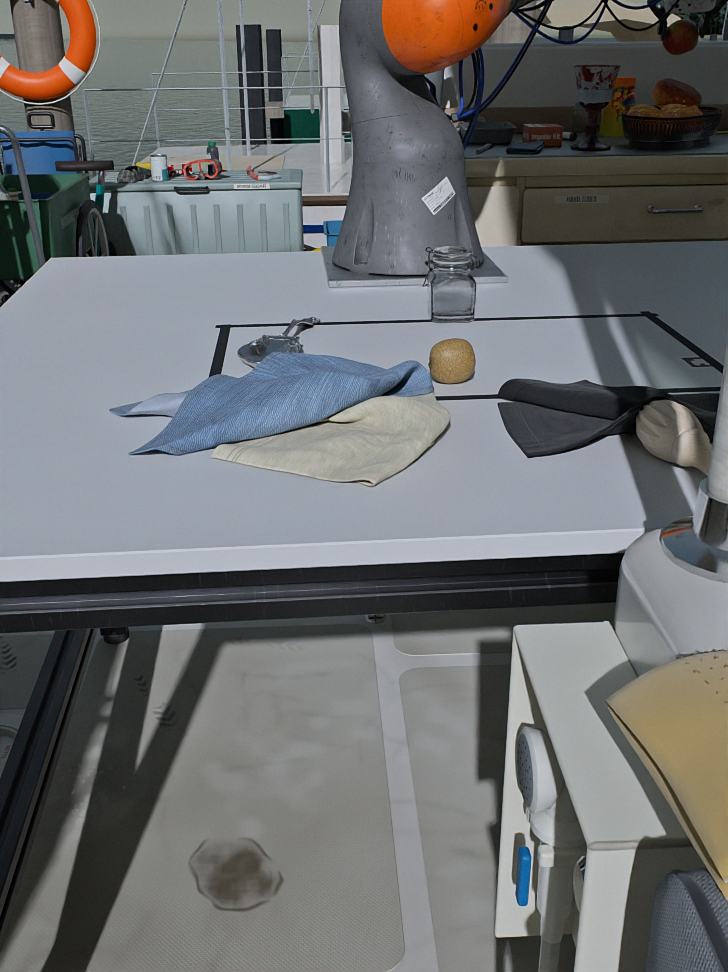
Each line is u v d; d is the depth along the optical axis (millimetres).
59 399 1023
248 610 756
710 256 1641
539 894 652
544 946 671
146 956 1279
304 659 1885
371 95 1458
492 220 2003
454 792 1550
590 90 1983
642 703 458
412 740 1665
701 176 2004
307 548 727
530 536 738
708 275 1514
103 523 760
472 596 767
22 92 4702
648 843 457
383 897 1363
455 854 1433
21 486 825
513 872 706
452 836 1465
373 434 885
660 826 465
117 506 788
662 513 766
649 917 475
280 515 770
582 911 473
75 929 1319
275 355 1086
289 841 1459
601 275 1521
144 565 722
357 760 1621
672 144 2039
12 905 1127
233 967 1263
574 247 1722
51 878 1399
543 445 884
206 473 845
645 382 1054
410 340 1208
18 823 1186
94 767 1612
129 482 830
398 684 1812
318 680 1823
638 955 485
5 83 4677
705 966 352
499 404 985
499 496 798
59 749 1371
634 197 1998
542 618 2009
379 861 1422
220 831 1479
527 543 740
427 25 1346
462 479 829
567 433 911
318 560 732
